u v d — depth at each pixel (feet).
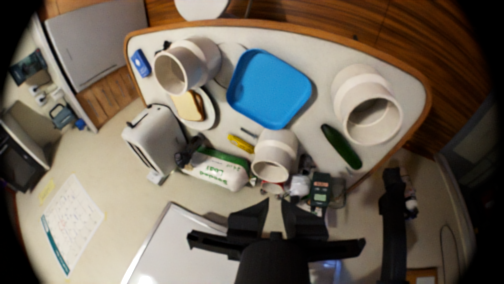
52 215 1.196
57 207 1.334
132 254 1.302
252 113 1.312
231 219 0.411
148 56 1.209
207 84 1.264
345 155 1.129
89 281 0.830
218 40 0.934
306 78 0.861
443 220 1.448
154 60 0.770
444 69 1.395
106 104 2.882
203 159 1.810
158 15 2.844
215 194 2.059
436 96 1.833
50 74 1.621
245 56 0.955
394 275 0.519
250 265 0.261
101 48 2.106
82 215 1.432
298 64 0.889
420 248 1.249
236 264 1.404
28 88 1.211
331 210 1.927
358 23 1.853
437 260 0.976
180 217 1.737
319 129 1.198
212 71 0.999
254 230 0.408
